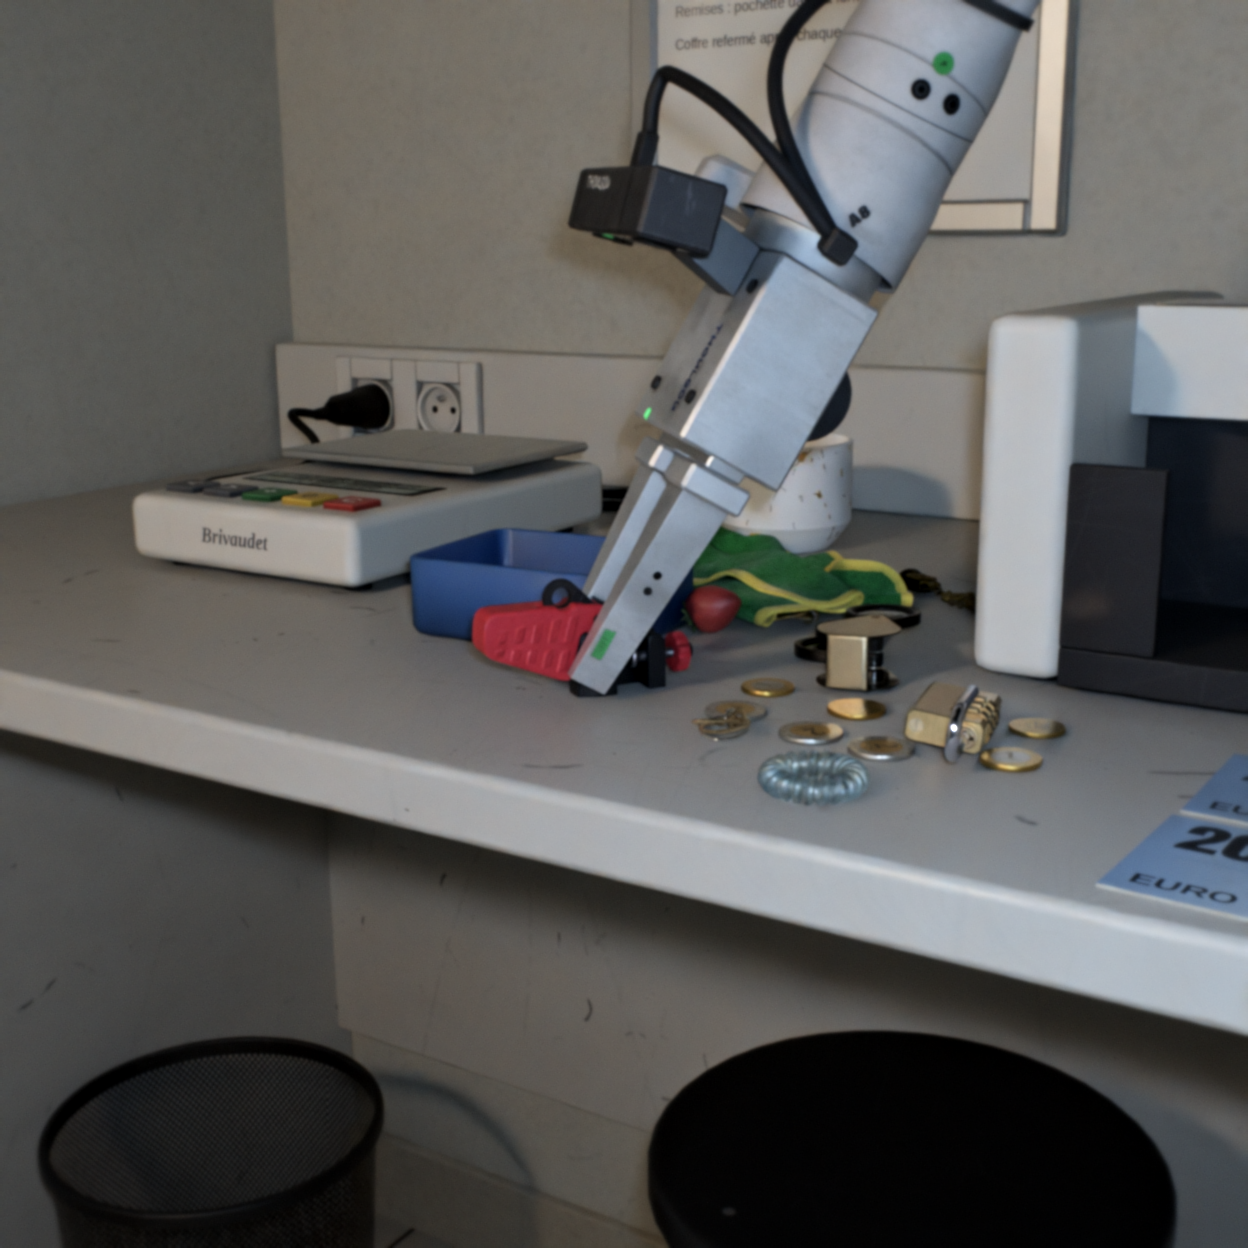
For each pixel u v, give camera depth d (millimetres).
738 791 579
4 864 1224
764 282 636
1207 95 986
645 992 1356
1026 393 668
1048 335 658
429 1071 1546
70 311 1238
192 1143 1429
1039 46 1022
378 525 891
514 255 1291
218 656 770
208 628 824
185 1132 1375
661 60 1175
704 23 1150
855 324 648
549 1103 1469
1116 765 602
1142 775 591
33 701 737
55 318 1228
